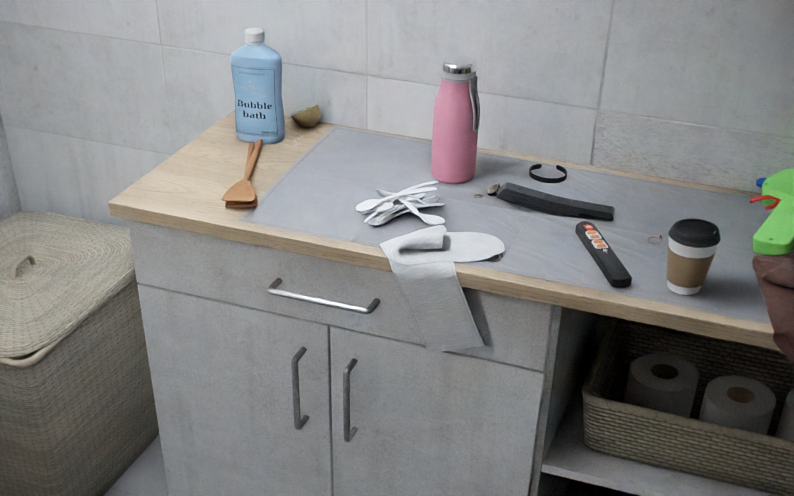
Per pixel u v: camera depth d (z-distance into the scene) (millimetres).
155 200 1724
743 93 1695
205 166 1831
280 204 1716
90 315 2018
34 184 2346
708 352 1903
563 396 1819
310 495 1972
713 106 1723
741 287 1523
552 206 1688
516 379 1651
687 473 1741
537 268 1560
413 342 1683
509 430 1714
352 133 1952
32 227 2252
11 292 2036
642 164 1821
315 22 1889
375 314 1678
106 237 2221
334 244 1612
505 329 1606
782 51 1639
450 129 1721
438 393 1723
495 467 1769
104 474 2302
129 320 2175
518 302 1570
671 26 1676
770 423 1845
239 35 1957
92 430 2182
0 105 2253
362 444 1849
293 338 1768
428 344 1639
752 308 1478
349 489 1925
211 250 1724
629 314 1491
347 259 1611
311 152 1880
